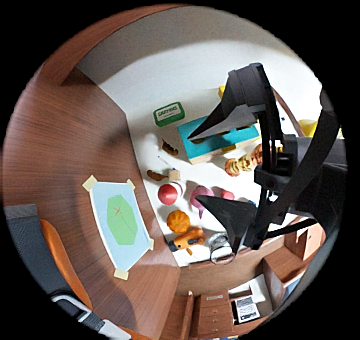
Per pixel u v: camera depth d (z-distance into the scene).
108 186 0.207
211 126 0.076
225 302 0.614
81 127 0.163
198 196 0.130
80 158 0.152
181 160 0.341
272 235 0.063
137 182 0.337
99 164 0.201
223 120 0.064
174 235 0.340
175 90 0.334
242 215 0.082
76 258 0.075
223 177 0.305
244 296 0.569
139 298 0.112
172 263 0.301
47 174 0.079
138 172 0.368
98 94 0.237
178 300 0.917
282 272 0.379
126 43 0.114
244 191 0.285
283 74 0.129
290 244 0.560
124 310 0.068
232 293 0.761
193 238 0.288
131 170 0.328
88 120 0.187
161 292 0.170
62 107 0.107
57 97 0.088
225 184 0.303
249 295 0.542
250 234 0.066
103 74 0.198
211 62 0.202
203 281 0.955
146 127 0.382
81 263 0.077
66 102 0.115
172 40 0.130
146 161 0.375
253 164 0.142
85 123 0.176
